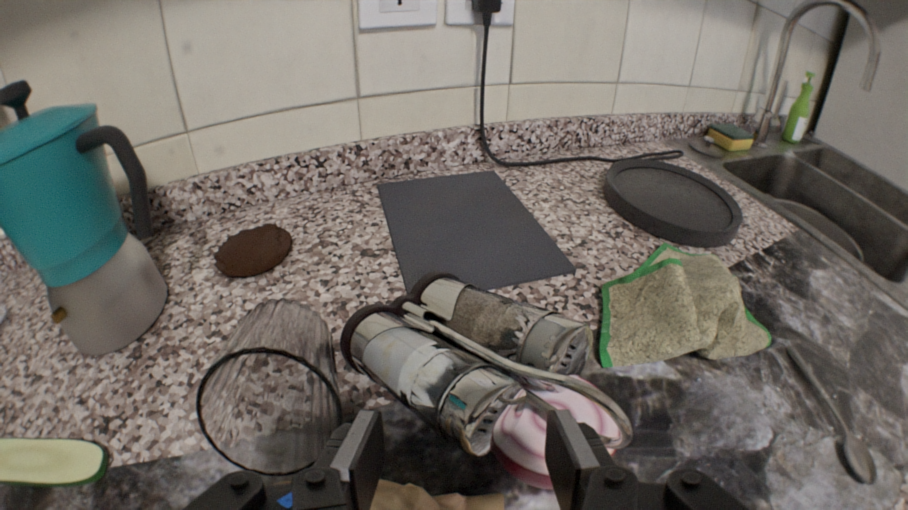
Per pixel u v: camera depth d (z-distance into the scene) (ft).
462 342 0.671
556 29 1.521
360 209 1.376
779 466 0.591
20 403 0.614
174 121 1.139
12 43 0.692
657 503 0.243
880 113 2.181
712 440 0.669
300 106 1.322
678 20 1.713
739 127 2.382
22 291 0.940
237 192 1.339
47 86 0.833
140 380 0.749
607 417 0.606
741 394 0.751
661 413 0.735
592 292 1.051
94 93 0.939
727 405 0.733
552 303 1.017
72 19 0.770
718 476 0.602
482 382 0.516
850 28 2.180
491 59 1.503
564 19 1.504
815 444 0.611
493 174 1.585
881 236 1.628
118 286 0.770
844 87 2.446
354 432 0.355
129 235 0.867
